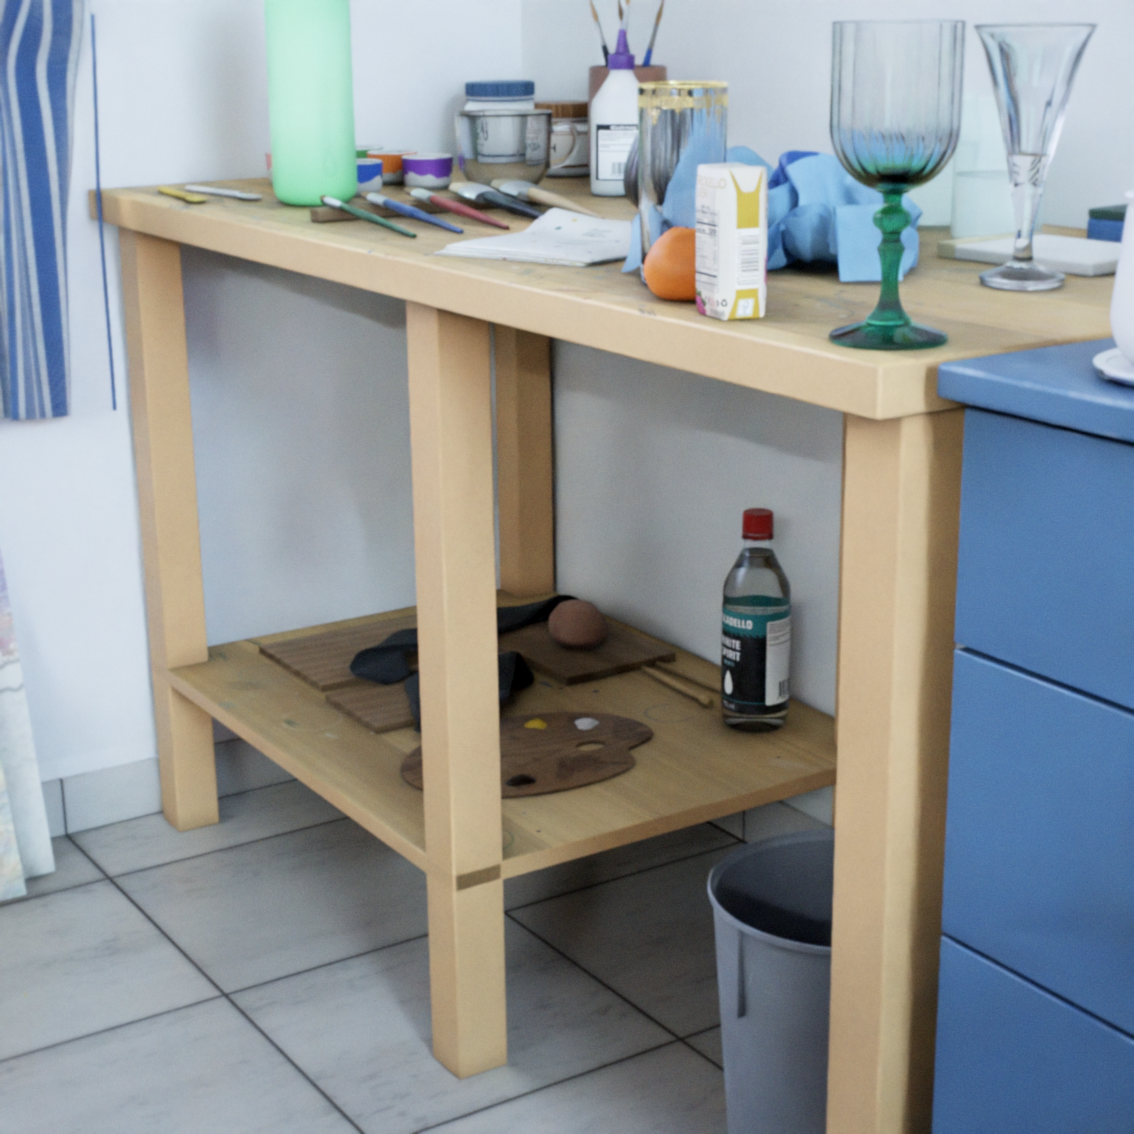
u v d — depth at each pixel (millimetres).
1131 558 1109
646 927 2234
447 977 1909
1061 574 1157
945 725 1313
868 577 1281
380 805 2022
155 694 2486
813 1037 1642
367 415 2600
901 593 1262
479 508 1782
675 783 2068
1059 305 1400
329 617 2640
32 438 2361
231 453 2507
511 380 2622
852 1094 1389
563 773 2087
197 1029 2027
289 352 2518
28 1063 1967
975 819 1255
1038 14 1841
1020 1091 1262
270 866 2401
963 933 1283
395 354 2601
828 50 2093
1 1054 1985
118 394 2406
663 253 1420
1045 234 1787
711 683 2336
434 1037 1957
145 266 2298
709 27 2256
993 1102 1286
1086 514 1132
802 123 2148
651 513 2520
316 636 2521
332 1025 2032
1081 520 1136
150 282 2306
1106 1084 1195
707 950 2179
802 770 2097
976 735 1241
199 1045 1997
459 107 2568
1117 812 1150
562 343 2632
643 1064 1951
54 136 2268
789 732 2204
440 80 2544
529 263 1644
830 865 1832
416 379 1760
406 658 2434
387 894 2323
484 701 1835
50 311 2282
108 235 2353
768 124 2197
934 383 1221
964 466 1210
